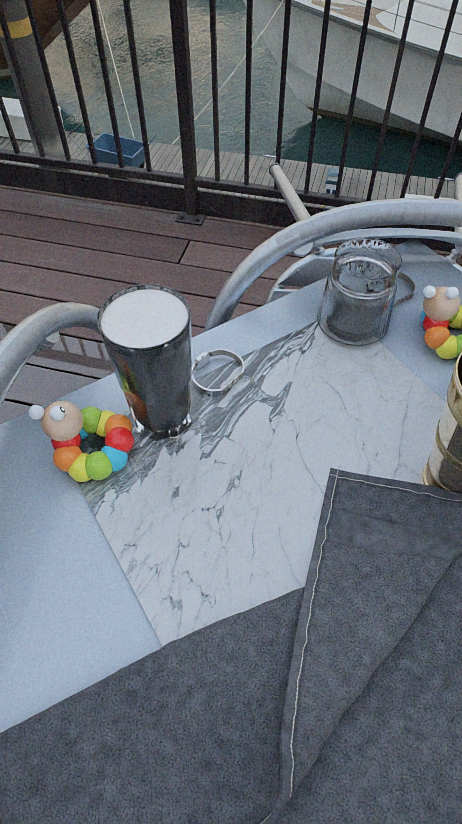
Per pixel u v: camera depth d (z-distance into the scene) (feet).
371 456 1.792
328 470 1.762
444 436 1.473
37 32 5.452
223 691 1.361
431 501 1.638
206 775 1.260
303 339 2.111
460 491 1.584
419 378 1.999
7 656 1.445
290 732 1.251
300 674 1.342
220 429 1.863
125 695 1.350
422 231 2.029
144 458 1.797
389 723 1.325
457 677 1.384
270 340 2.121
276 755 1.278
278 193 6.113
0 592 1.546
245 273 2.126
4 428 1.886
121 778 1.262
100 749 1.295
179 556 1.595
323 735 1.262
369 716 1.334
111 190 6.713
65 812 1.225
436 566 1.492
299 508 1.683
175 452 1.810
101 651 1.449
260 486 1.730
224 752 1.283
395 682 1.379
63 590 1.548
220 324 2.268
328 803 1.232
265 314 2.208
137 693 1.356
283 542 1.618
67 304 1.931
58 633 1.478
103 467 1.677
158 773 1.267
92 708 1.328
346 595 1.475
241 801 1.226
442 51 4.678
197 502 1.699
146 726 1.324
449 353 1.992
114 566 1.588
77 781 1.258
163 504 1.697
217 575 1.560
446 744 1.298
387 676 1.387
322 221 1.982
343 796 1.240
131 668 1.383
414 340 2.113
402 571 1.499
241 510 1.681
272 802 1.202
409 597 1.449
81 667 1.427
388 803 1.231
